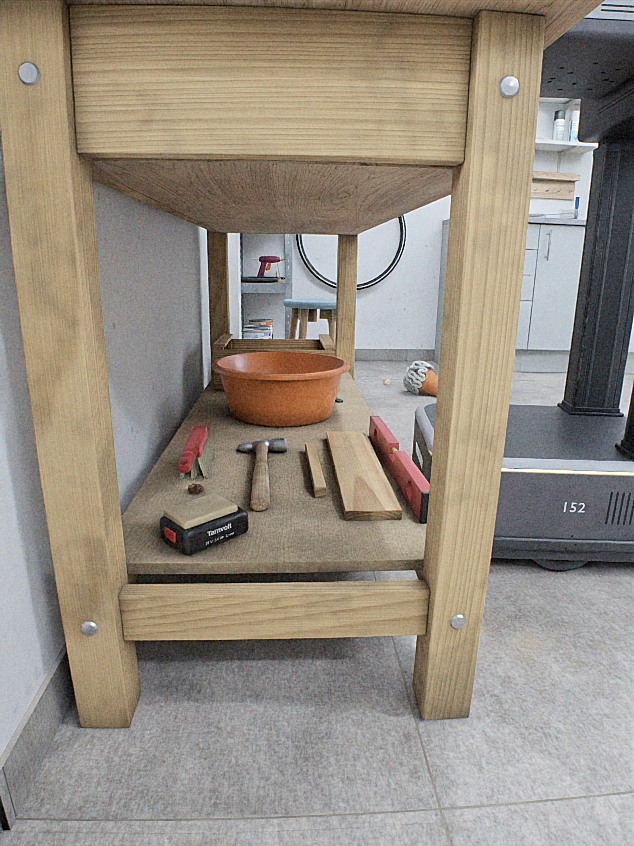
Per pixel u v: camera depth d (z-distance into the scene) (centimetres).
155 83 52.1
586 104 121.8
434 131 54.9
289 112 53.6
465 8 50.2
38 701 65.2
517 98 52.6
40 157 51.6
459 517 65.2
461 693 72.8
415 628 71.6
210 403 155.5
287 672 82.7
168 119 53.1
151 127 53.2
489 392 61.0
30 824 57.4
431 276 346.1
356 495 90.4
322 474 98.8
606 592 104.1
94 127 52.9
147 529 81.2
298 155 54.9
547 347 319.2
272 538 79.4
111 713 70.4
